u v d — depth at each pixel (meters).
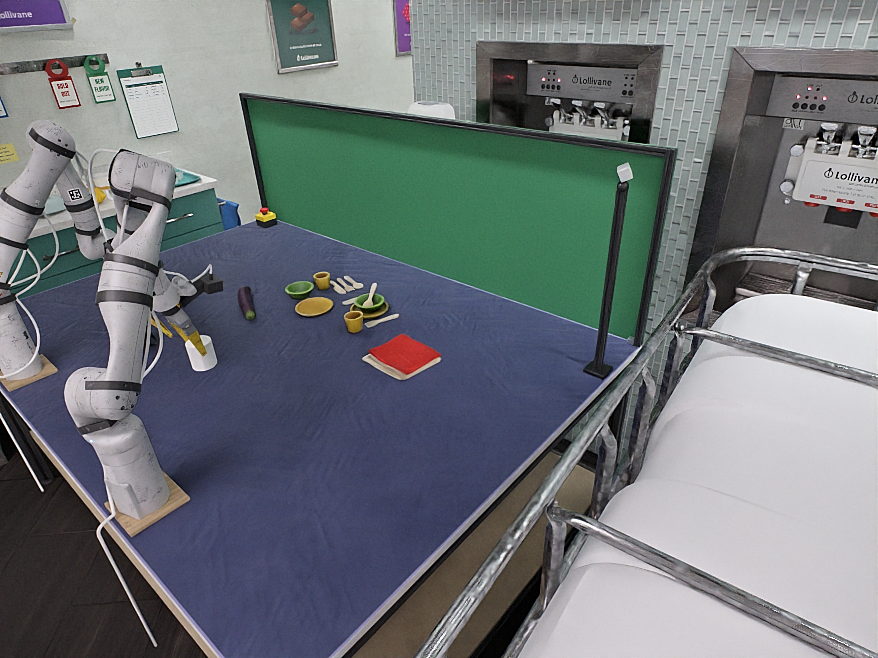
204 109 3.097
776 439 0.745
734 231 1.704
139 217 1.204
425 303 1.926
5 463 2.412
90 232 1.598
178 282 1.499
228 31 3.062
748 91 1.361
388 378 1.560
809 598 0.543
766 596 0.546
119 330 1.027
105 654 1.688
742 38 1.338
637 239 1.531
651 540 0.616
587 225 1.614
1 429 2.611
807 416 0.767
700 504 0.647
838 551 0.586
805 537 0.602
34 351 1.615
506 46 1.730
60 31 2.510
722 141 1.444
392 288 2.033
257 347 1.724
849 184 1.484
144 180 1.071
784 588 0.553
